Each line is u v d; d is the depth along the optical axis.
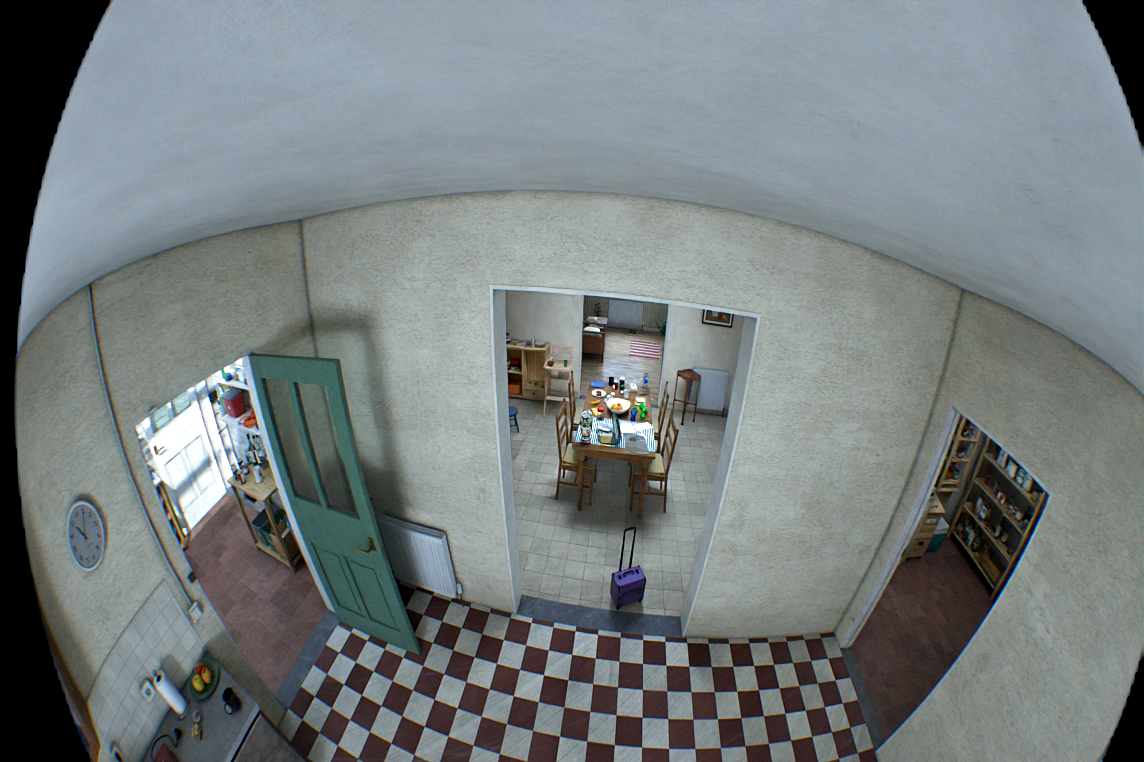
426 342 1.996
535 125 0.476
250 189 0.504
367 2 0.128
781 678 2.288
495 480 2.290
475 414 2.129
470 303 1.884
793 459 2.002
